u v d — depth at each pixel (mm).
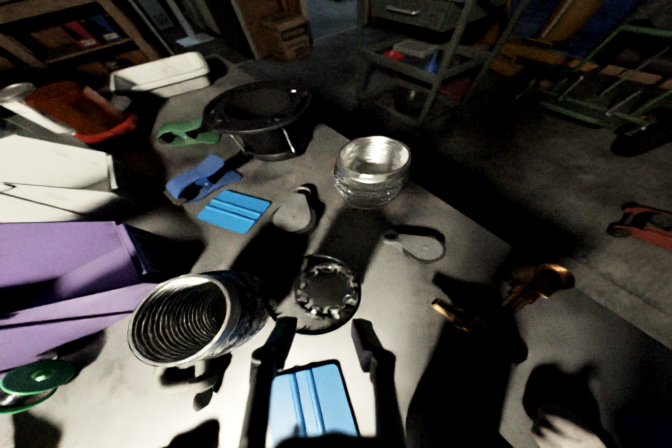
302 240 276
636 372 178
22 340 176
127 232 246
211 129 433
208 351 139
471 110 1626
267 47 2456
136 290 212
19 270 238
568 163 1271
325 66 2255
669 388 171
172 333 171
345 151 234
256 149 342
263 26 2236
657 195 1106
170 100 517
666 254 951
